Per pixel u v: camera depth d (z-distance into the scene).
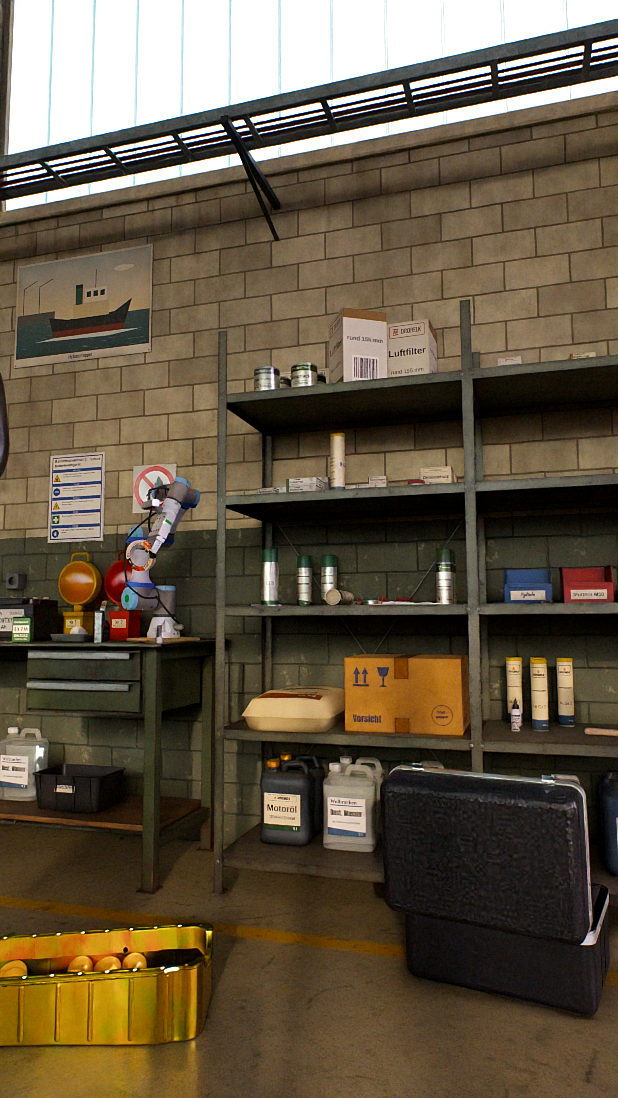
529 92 2.586
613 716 2.658
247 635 3.100
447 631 2.860
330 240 3.168
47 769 2.965
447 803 1.716
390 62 3.276
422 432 2.967
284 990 1.829
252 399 2.634
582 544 2.747
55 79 3.820
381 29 3.305
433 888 1.732
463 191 3.016
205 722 3.005
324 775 2.830
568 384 2.569
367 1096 1.420
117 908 2.356
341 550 3.017
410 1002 1.769
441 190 3.044
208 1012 1.727
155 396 3.344
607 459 2.751
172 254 3.392
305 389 2.578
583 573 2.522
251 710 2.515
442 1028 1.656
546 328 2.864
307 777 2.638
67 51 3.815
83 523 3.385
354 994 1.808
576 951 1.694
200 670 3.147
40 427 3.512
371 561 2.976
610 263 2.817
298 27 3.430
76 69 3.786
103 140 2.857
